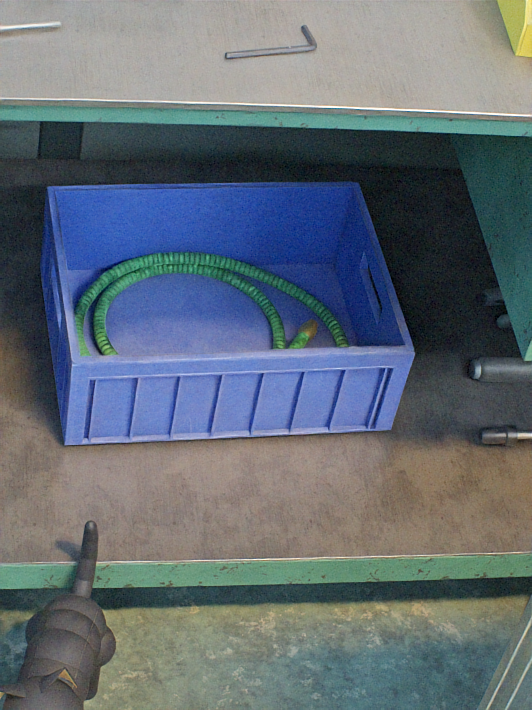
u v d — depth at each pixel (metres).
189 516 1.934
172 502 1.945
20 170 2.300
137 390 1.919
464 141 1.891
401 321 1.988
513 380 2.146
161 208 2.112
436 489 2.015
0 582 1.878
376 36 1.453
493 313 2.240
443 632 2.084
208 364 1.908
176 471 1.977
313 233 2.193
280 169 2.379
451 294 2.253
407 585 2.127
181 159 2.380
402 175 2.410
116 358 1.882
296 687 1.999
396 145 2.412
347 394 2.005
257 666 2.011
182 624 2.038
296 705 1.981
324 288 2.208
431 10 1.495
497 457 2.064
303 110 1.374
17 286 2.147
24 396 2.022
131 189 2.079
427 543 1.957
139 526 1.914
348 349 1.943
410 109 1.388
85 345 2.060
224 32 1.425
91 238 2.128
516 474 2.050
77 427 1.949
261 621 2.058
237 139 2.366
